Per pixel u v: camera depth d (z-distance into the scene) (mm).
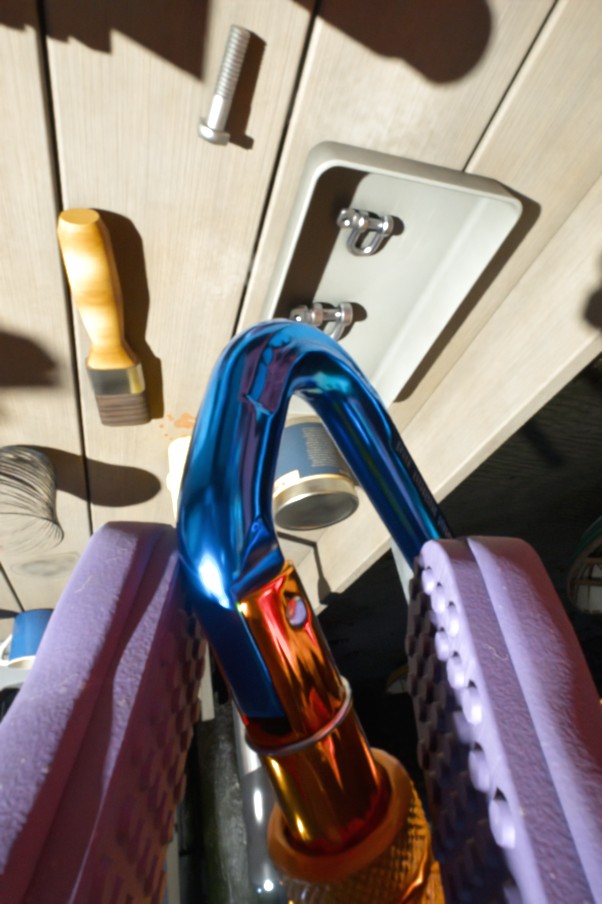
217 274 350
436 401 513
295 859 51
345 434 78
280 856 52
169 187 293
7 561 677
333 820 50
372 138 290
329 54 251
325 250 346
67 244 288
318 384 71
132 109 256
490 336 437
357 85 266
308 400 76
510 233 366
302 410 450
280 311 386
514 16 252
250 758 529
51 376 404
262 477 53
